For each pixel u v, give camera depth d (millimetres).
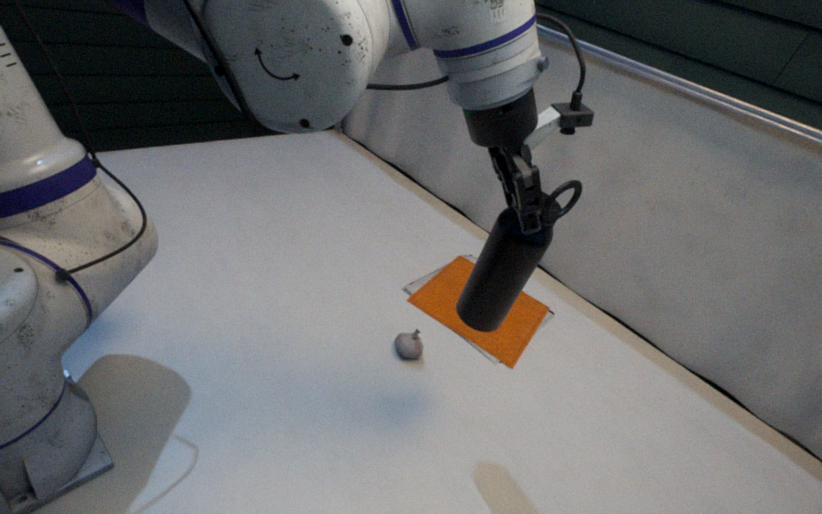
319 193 1344
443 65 424
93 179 568
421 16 377
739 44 1033
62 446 552
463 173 1441
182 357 775
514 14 378
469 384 893
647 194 1074
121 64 1962
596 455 834
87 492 580
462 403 851
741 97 1057
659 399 1001
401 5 369
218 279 948
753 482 879
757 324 999
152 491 600
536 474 769
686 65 1114
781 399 998
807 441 995
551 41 1132
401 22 380
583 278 1240
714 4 1047
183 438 666
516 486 742
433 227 1356
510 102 435
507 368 956
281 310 923
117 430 651
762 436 991
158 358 762
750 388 1046
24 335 451
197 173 1259
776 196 916
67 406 564
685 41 1099
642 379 1041
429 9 373
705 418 990
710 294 1043
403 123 1563
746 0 1002
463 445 778
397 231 1285
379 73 1571
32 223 510
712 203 995
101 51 1887
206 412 707
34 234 515
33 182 498
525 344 1030
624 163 1095
